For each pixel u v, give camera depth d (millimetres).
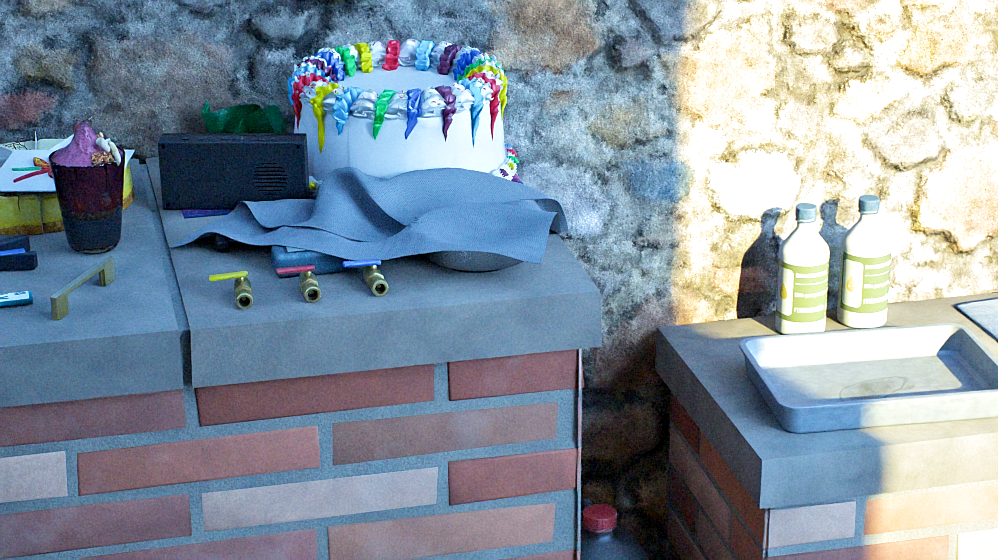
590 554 2926
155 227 2540
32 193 2492
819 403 2688
